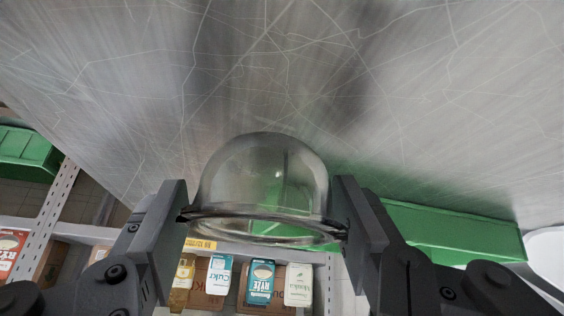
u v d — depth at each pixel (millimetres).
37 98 97
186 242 1117
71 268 1408
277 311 1311
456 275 74
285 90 81
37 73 85
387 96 79
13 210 1475
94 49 73
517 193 133
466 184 129
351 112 88
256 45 67
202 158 131
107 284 65
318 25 61
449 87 74
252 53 70
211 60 73
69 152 139
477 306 66
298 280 1169
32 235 1042
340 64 70
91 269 69
